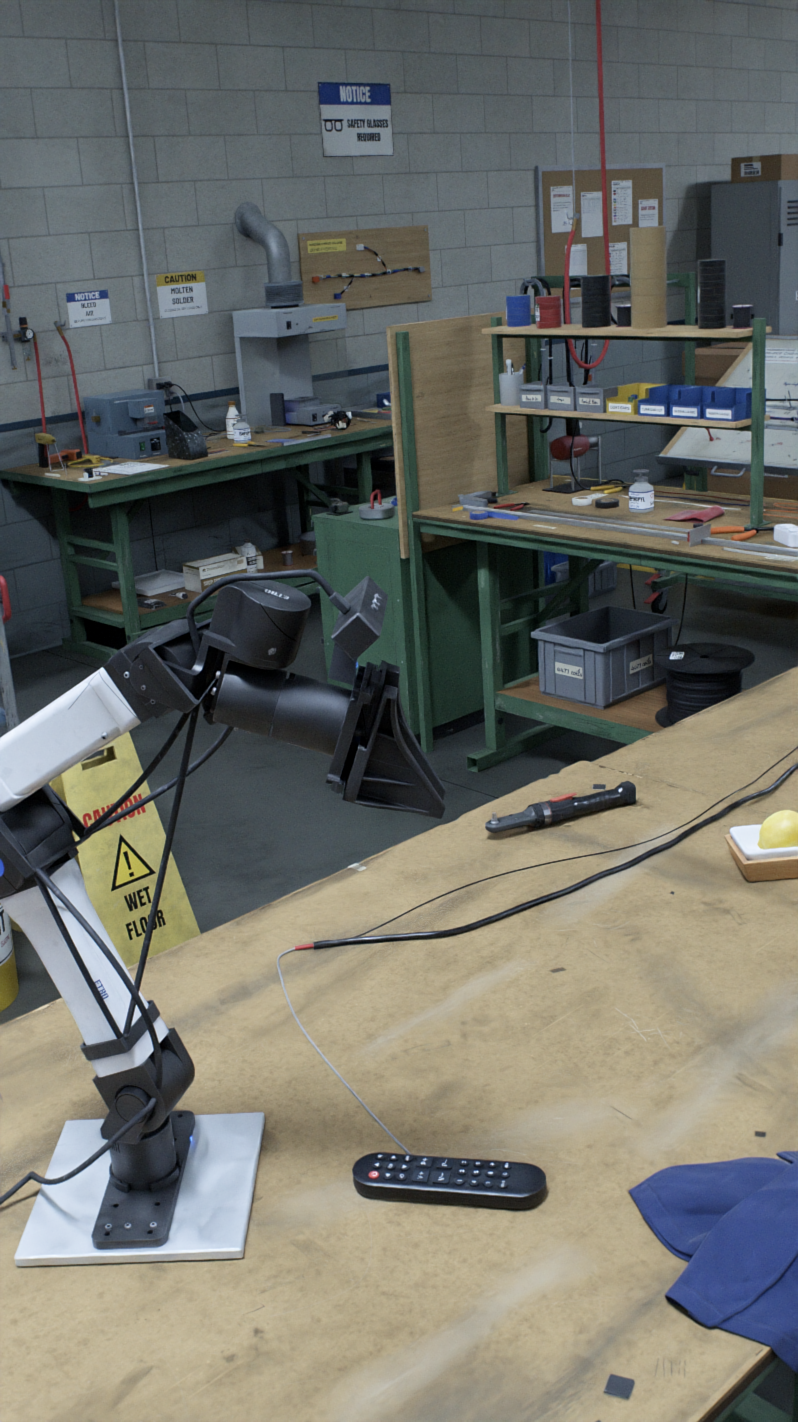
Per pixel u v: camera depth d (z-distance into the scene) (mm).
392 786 1156
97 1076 1309
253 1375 1143
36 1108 1523
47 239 6127
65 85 6039
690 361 6507
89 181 6210
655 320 4135
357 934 1857
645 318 4135
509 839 2110
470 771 4747
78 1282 1260
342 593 4996
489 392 4838
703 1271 1198
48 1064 1605
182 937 3610
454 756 4889
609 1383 1107
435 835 2140
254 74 6693
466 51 7597
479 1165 1349
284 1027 1650
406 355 4500
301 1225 1317
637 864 2001
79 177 6173
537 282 6923
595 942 1795
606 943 1791
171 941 3588
